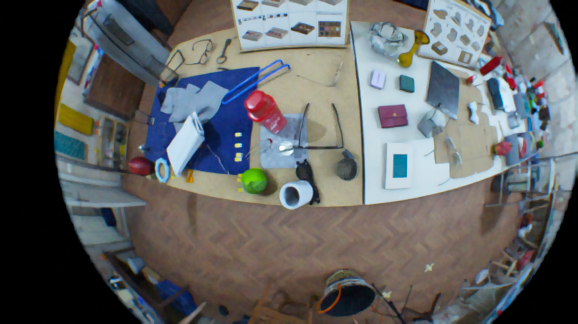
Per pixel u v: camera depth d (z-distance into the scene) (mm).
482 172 499
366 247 1088
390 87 590
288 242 1107
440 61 629
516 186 767
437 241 1053
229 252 1061
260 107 344
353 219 1153
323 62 615
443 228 1084
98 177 678
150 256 907
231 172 516
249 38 592
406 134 547
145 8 371
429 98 567
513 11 1008
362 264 1046
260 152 534
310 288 985
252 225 1138
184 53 655
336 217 1159
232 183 511
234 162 524
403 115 544
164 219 1090
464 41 527
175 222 1096
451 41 546
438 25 506
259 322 454
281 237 1118
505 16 1336
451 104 562
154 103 584
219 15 1702
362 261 1054
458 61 615
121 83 1002
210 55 639
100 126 761
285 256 1074
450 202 1144
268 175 519
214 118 561
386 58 622
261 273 1019
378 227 1129
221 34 670
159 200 1141
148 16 423
